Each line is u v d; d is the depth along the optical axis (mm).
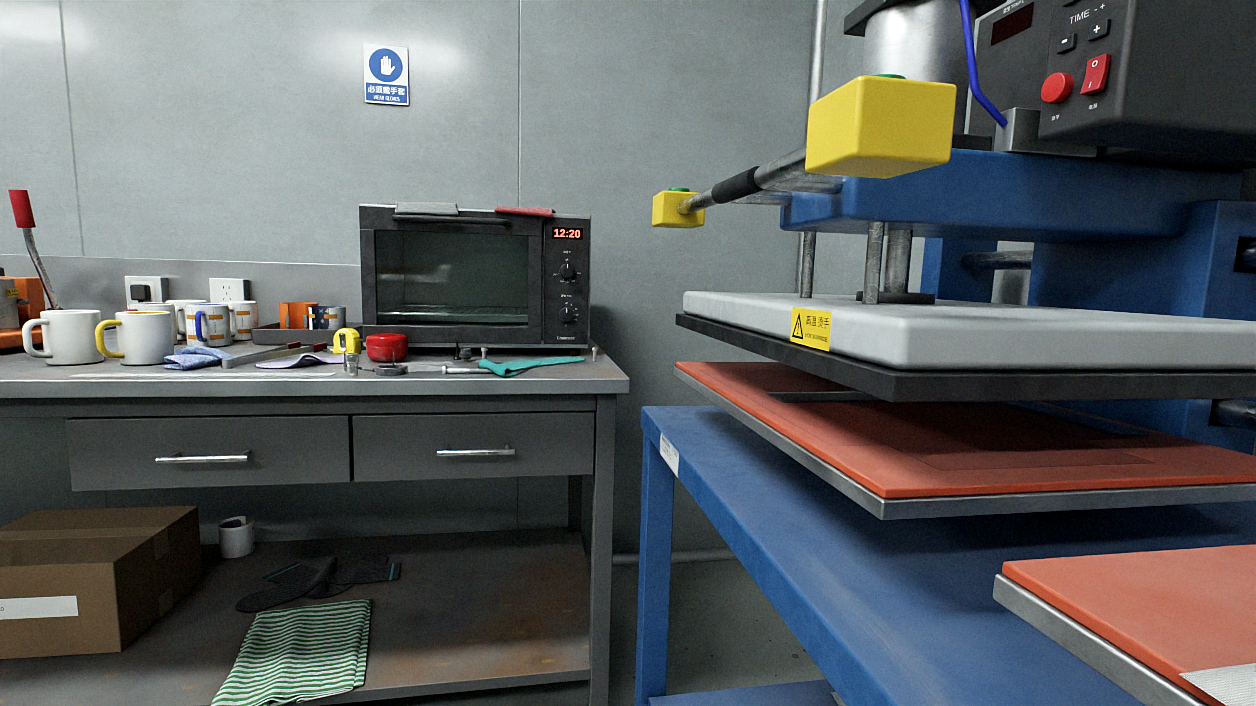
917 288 1442
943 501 420
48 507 1702
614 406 1152
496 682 1187
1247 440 700
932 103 373
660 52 1840
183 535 1433
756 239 1979
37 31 1546
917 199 613
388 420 1078
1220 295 664
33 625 1194
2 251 1598
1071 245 822
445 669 1205
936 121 375
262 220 1702
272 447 1048
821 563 495
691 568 2016
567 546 1762
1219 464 496
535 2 1755
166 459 982
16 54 1544
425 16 1707
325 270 1669
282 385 1009
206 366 1098
